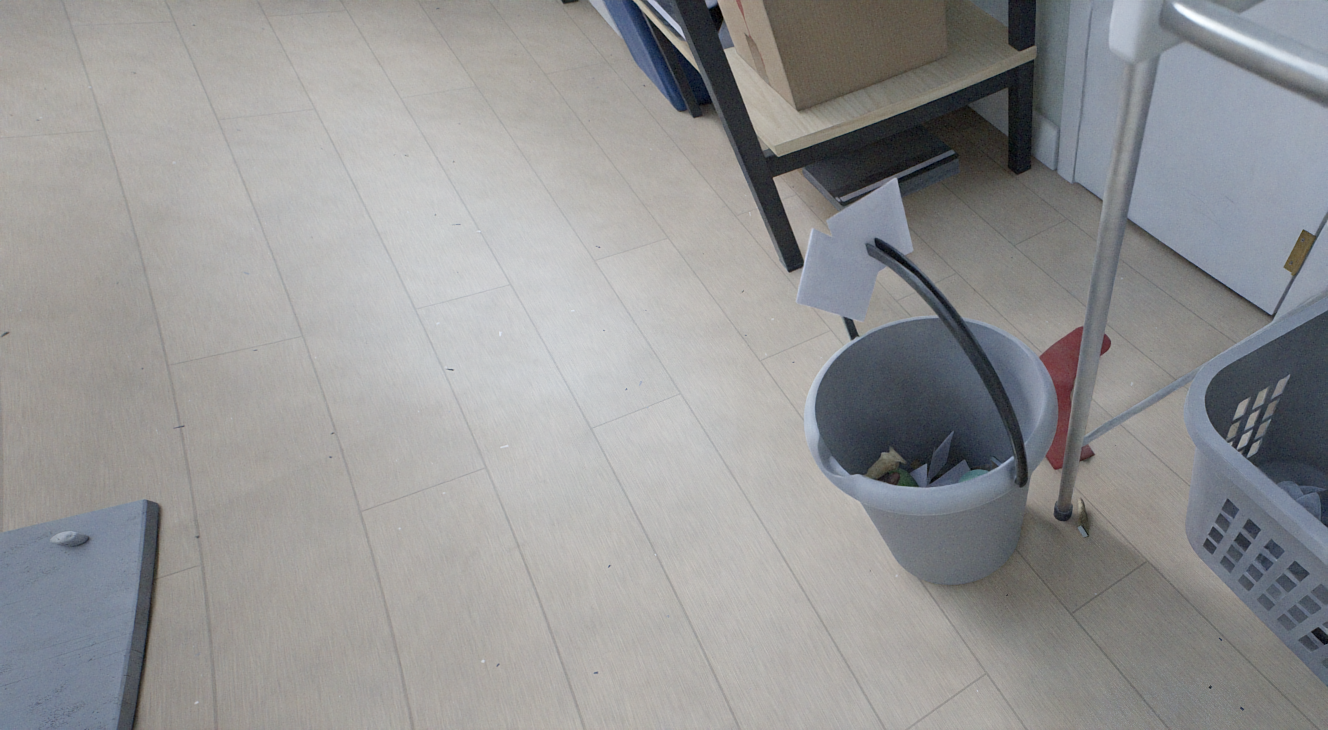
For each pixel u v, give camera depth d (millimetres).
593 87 1447
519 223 1187
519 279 1104
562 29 1576
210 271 1092
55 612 764
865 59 1017
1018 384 644
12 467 885
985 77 1085
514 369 988
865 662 714
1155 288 1072
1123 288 1076
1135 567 774
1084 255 1129
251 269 1098
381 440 911
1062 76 1148
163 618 772
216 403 945
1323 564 543
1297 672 695
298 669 734
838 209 1210
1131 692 686
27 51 1393
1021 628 732
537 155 1304
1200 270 1092
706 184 1265
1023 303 1063
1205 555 754
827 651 723
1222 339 997
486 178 1258
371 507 850
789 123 991
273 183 1222
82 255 1101
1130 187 411
